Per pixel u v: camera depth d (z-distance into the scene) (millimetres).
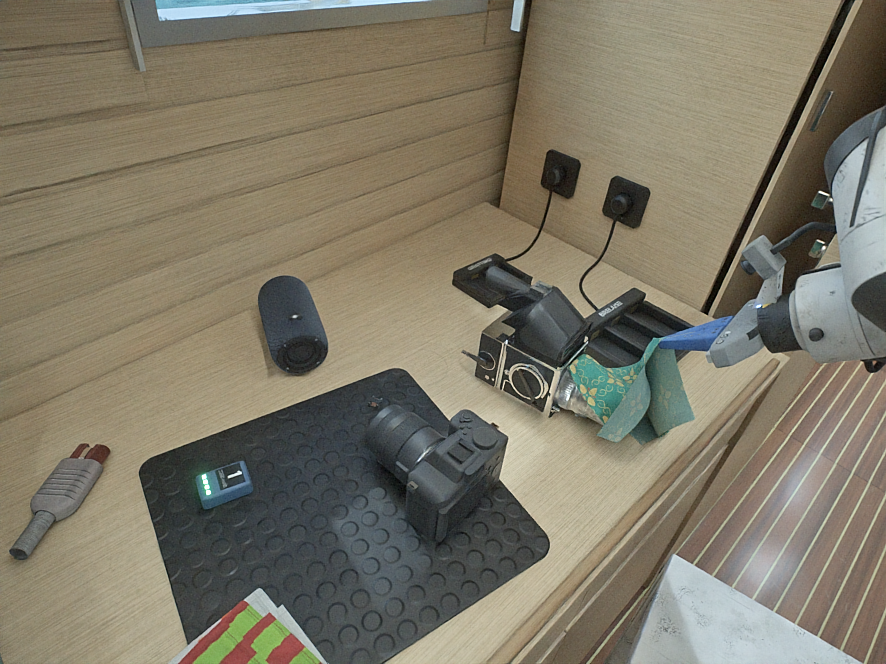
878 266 401
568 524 656
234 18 699
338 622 544
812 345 514
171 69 675
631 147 1036
